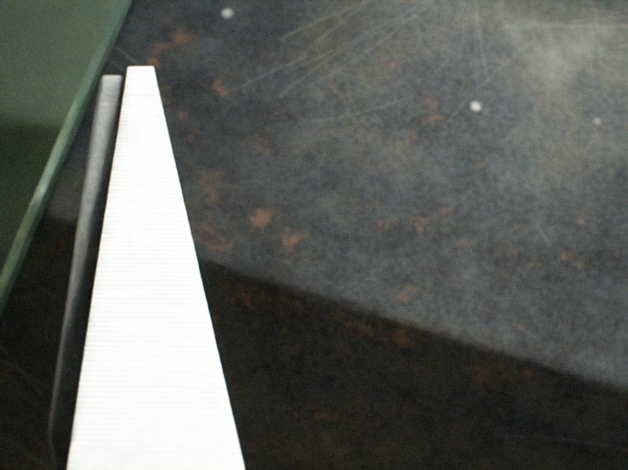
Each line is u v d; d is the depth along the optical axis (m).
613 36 0.436
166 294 0.086
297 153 0.410
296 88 0.419
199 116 0.412
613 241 0.407
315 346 0.386
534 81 0.427
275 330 0.387
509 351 0.390
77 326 0.088
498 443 0.379
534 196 0.411
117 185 0.094
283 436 0.375
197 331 0.084
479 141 0.417
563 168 0.415
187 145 0.408
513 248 0.403
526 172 0.414
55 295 0.386
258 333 0.386
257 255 0.396
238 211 0.401
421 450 0.376
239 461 0.076
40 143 0.393
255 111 0.415
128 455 0.076
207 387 0.080
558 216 0.409
